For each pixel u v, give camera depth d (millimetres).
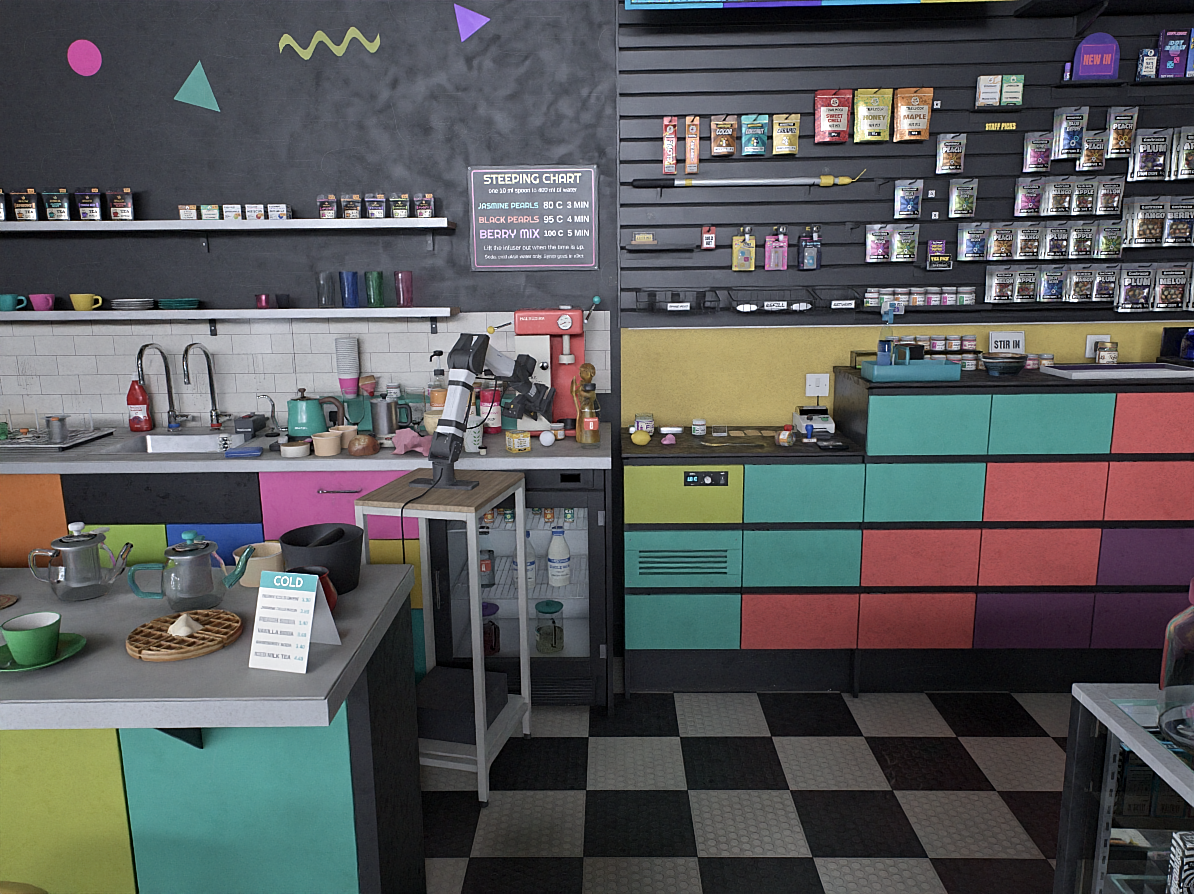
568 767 2767
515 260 3333
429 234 3317
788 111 3205
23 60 3230
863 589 3122
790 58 3169
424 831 2469
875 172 3243
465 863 2336
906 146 3224
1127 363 3349
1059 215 3265
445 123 3250
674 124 3186
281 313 3186
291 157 3282
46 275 3384
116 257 3366
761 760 2793
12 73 3239
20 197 3229
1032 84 3177
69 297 3399
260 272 3369
